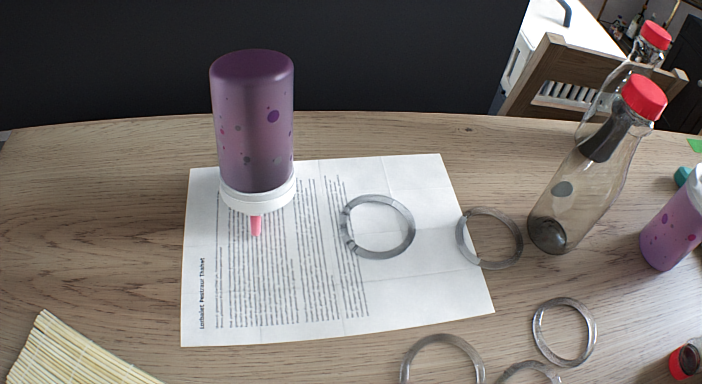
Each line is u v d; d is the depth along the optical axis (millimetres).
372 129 526
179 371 320
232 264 393
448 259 420
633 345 367
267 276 389
